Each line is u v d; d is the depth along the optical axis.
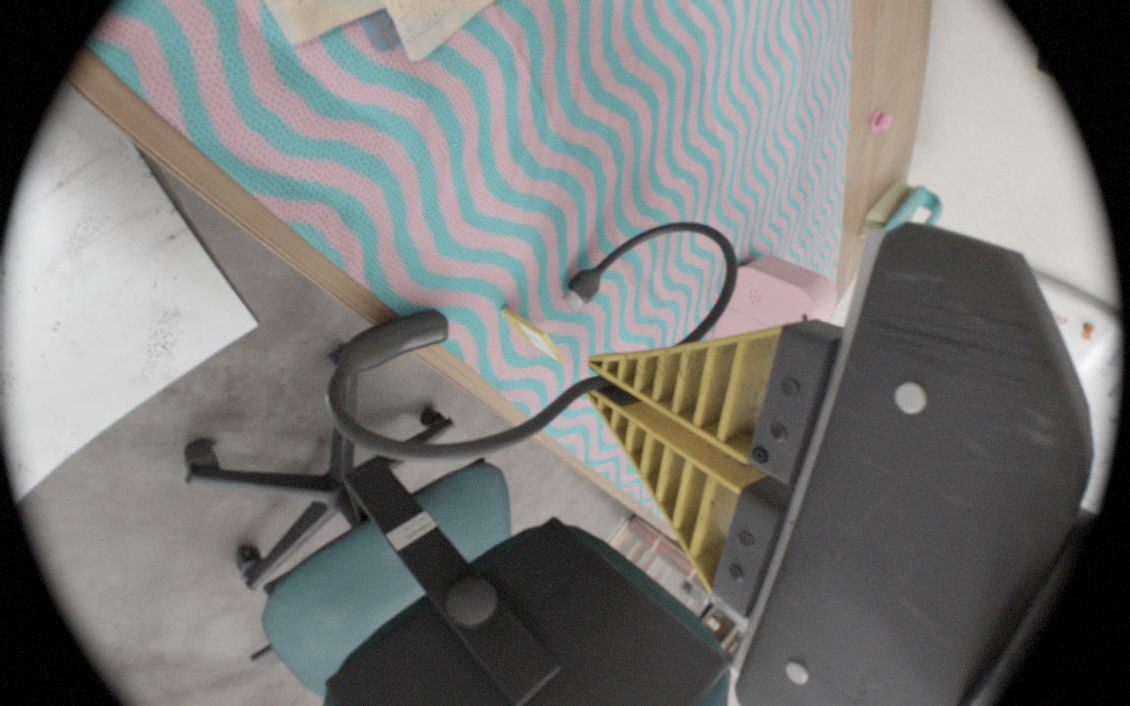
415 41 0.138
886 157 0.581
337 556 0.679
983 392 0.078
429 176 0.172
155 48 0.102
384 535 0.639
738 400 0.131
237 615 1.103
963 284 0.079
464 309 0.211
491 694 0.500
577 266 0.252
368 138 0.151
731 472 0.137
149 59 0.102
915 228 0.086
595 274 0.248
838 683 0.105
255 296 0.838
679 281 0.336
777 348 0.116
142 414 0.776
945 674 0.084
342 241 0.161
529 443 1.665
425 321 0.187
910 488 0.089
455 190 0.182
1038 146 0.547
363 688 0.501
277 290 0.862
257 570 0.998
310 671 0.740
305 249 0.154
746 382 0.131
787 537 0.124
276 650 0.683
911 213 0.645
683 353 0.142
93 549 0.788
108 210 0.166
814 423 0.115
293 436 1.016
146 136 0.110
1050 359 0.070
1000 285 0.074
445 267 0.194
